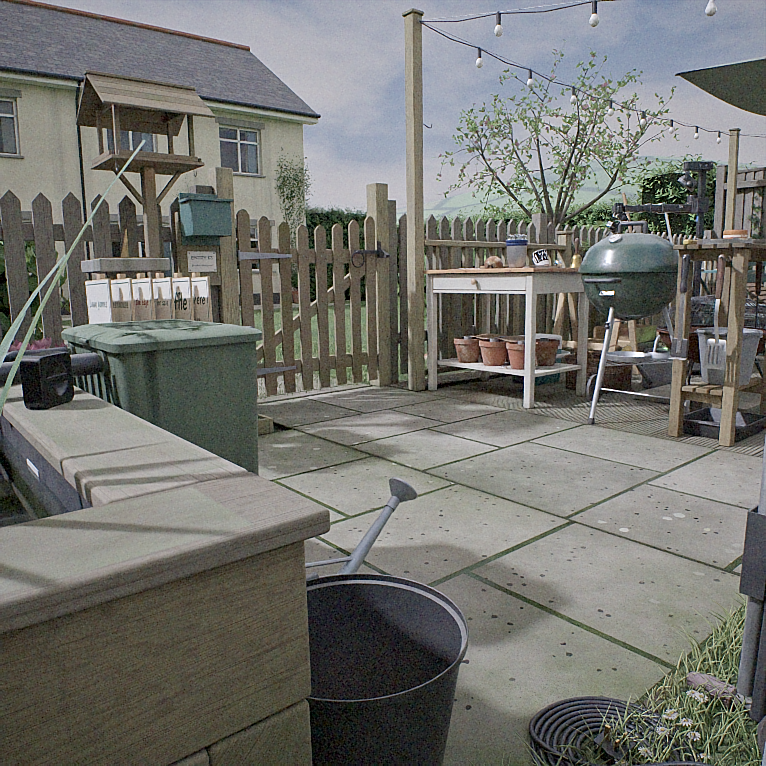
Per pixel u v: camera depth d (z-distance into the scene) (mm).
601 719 944
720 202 6731
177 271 3083
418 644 883
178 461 650
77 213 2755
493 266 3380
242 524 479
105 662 423
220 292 3209
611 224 4036
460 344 3662
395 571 1469
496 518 1779
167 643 451
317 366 3649
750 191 6523
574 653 1129
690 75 4215
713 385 2583
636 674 1061
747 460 2265
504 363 3630
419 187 3589
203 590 465
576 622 1234
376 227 3780
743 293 2349
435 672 854
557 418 3003
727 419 2441
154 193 2714
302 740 545
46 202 2668
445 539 1644
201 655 470
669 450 2419
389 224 3879
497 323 4687
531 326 3155
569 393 3628
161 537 457
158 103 2525
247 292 3287
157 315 2358
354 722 652
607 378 3583
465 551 1569
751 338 2507
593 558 1513
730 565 1452
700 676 998
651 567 1456
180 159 2634
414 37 3427
